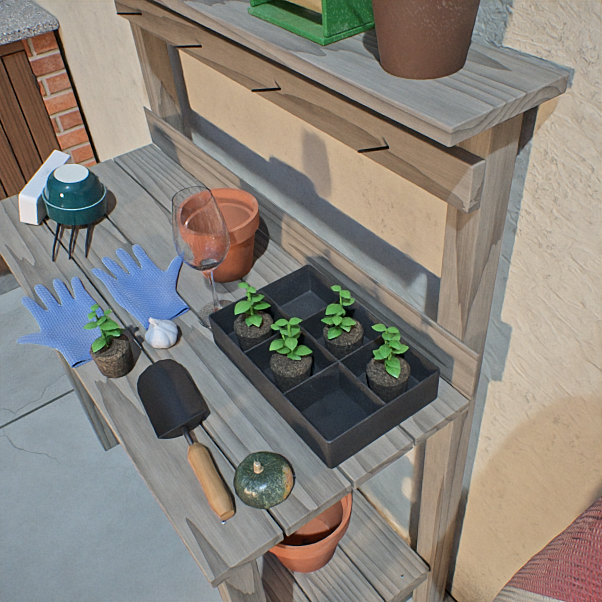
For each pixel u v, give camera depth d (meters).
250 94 1.199
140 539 1.649
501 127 0.658
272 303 0.992
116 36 1.644
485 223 0.736
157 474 0.844
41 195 1.264
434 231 0.931
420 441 0.869
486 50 0.682
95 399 0.947
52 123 2.180
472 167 0.667
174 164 1.437
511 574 1.209
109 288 1.118
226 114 1.321
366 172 1.005
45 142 2.200
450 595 1.490
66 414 1.971
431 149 0.705
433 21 0.593
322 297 1.058
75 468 1.823
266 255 1.170
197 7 0.854
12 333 2.258
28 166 2.208
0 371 2.126
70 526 1.690
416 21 0.596
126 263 1.167
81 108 2.254
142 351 1.013
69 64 2.126
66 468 1.825
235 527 0.781
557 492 0.972
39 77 2.078
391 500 1.533
